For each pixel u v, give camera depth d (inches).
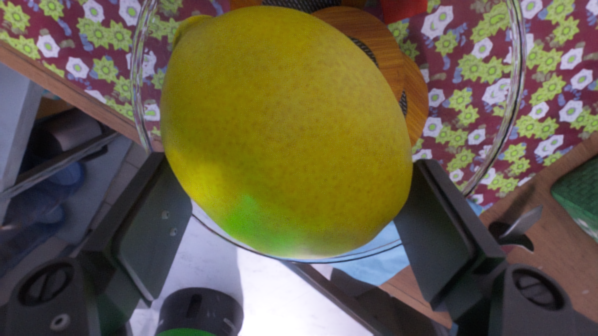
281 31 2.32
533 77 10.32
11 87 15.87
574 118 11.12
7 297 41.50
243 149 2.21
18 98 16.19
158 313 18.76
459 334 2.64
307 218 2.42
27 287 2.08
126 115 11.05
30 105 17.02
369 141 2.38
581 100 10.76
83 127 35.91
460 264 2.50
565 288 16.51
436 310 3.05
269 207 2.39
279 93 2.17
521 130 11.38
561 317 1.99
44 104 24.51
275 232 2.60
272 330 19.78
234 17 2.51
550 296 2.13
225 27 2.43
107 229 2.35
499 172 12.39
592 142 11.72
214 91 2.24
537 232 14.27
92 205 47.11
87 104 10.97
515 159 12.06
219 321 16.39
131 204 2.60
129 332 2.61
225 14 2.68
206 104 2.25
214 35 2.42
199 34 2.54
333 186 2.36
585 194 11.36
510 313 2.00
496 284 2.32
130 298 2.60
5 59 10.13
